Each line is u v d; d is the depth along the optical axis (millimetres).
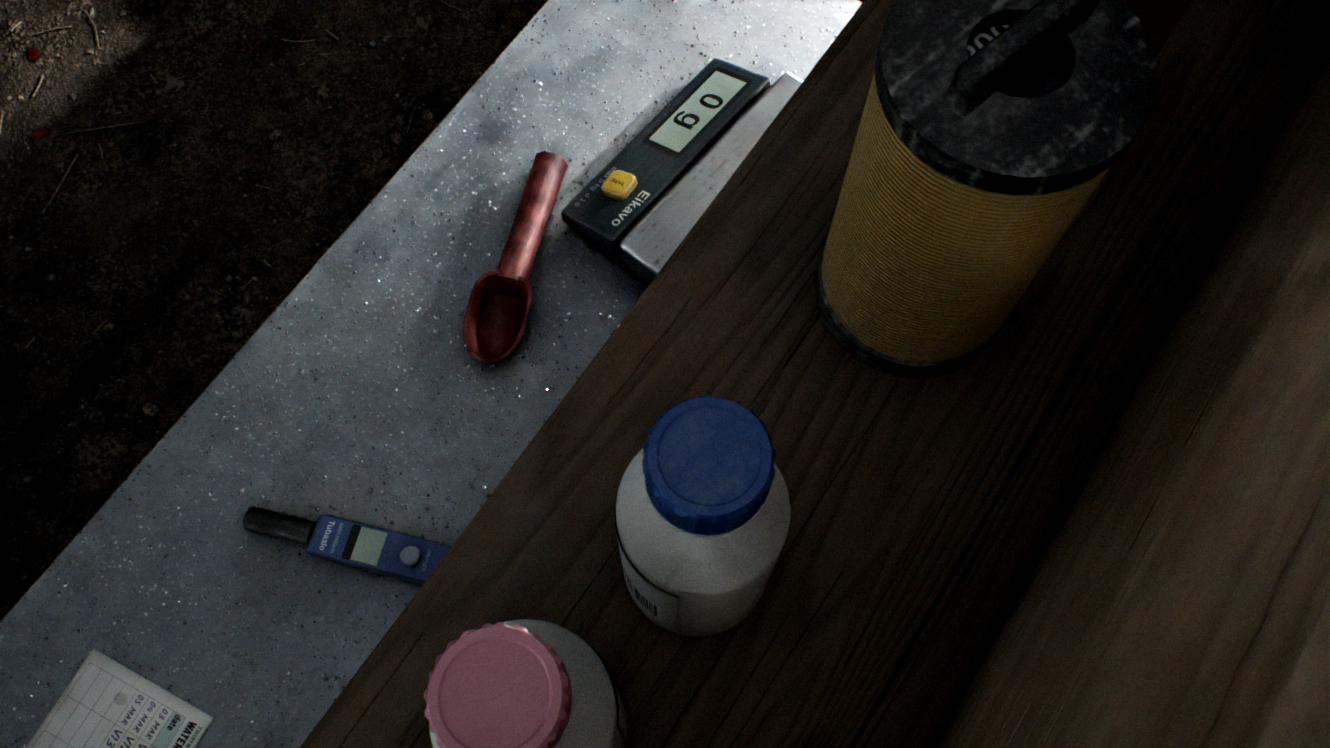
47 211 1923
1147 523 320
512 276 893
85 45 2048
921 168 343
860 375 475
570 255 933
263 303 1857
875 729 423
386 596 830
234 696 805
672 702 427
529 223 911
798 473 460
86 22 2067
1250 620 207
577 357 900
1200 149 515
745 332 483
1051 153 326
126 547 845
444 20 2063
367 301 919
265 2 2081
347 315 914
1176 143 516
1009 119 329
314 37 2051
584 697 318
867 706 426
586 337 906
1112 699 255
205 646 818
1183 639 234
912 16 344
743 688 429
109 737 795
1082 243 498
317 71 2024
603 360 479
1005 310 433
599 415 469
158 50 2044
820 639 435
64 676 811
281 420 881
